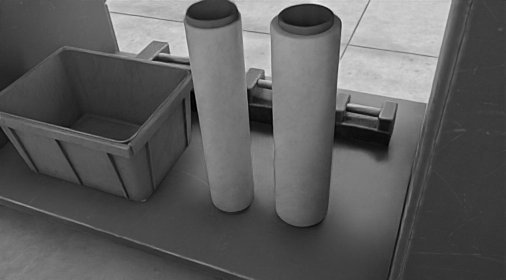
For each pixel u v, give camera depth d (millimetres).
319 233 968
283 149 852
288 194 918
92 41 1490
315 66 721
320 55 711
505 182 541
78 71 1249
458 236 621
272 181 1089
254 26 2079
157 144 1033
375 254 920
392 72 1734
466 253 635
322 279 886
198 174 1122
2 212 1333
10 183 1143
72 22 1393
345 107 1150
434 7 2101
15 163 1197
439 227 624
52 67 1196
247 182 975
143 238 988
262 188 1074
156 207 1052
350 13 2112
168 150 1095
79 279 1147
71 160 1047
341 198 1035
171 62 1294
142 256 1186
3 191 1123
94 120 1305
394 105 1136
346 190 1052
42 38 1301
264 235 973
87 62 1217
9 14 1186
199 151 1185
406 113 1244
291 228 982
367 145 1160
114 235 1002
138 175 1000
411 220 636
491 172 540
